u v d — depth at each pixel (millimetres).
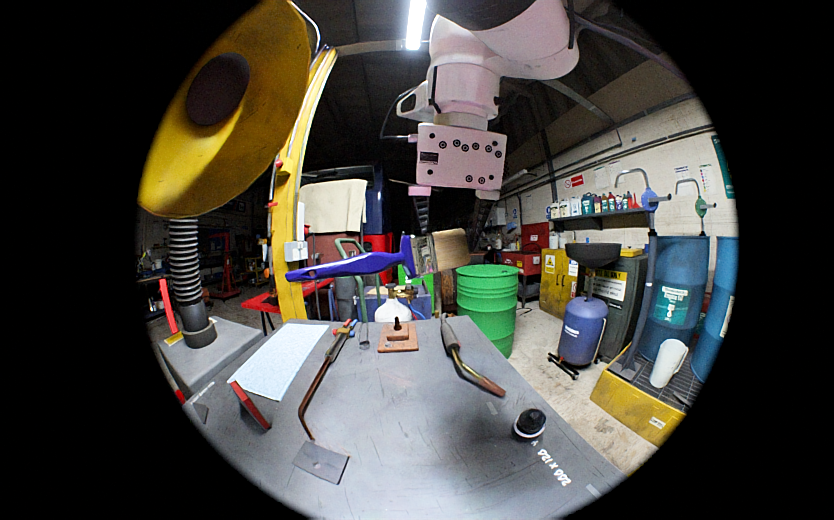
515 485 59
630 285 827
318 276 132
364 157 8129
